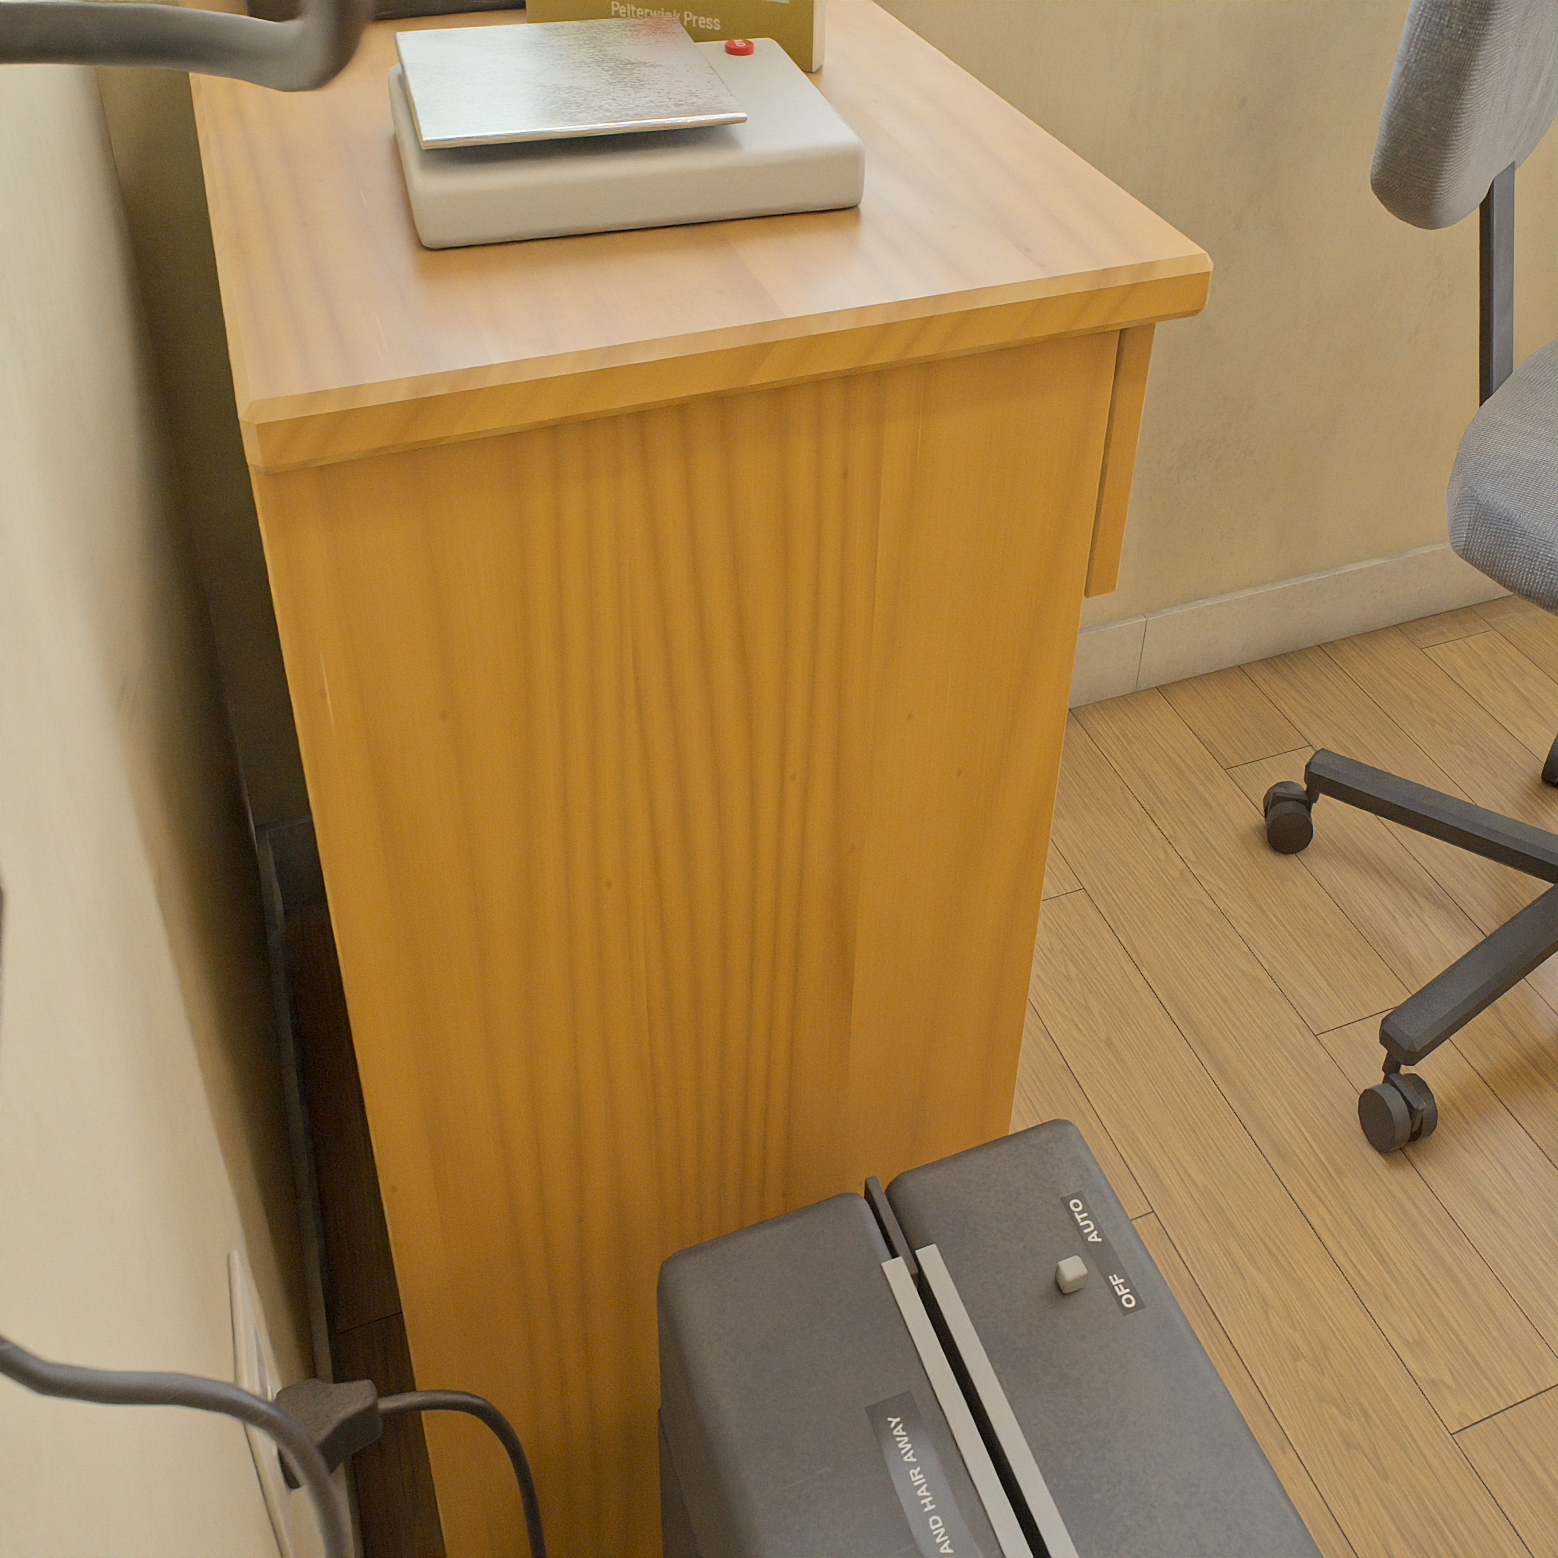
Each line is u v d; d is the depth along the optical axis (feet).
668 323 1.888
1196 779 5.653
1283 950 5.015
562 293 1.946
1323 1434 3.787
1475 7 3.376
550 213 2.045
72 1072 1.321
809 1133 2.804
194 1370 1.716
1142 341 2.204
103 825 1.737
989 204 2.212
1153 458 5.528
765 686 2.249
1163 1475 2.030
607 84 2.151
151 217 3.887
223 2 2.881
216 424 4.206
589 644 2.098
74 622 1.783
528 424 1.837
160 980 1.995
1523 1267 4.152
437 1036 2.348
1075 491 2.287
